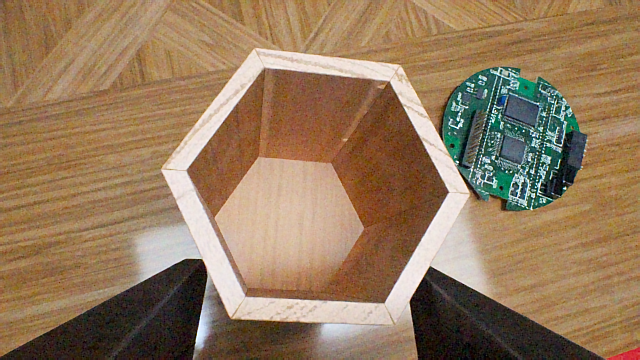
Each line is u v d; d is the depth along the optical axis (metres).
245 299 0.134
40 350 0.079
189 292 0.137
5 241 0.238
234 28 0.278
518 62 0.301
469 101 0.280
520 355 0.085
